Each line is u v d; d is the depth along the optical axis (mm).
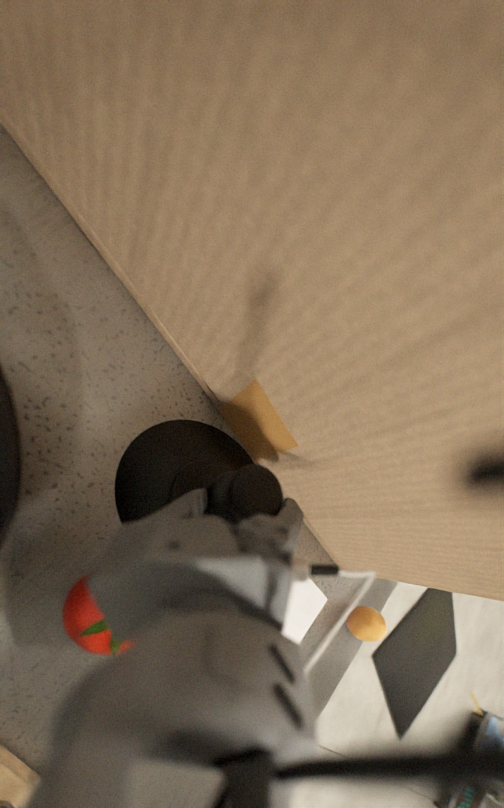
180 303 150
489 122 62
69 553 171
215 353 164
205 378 188
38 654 171
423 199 76
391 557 240
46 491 159
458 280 85
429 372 109
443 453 134
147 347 175
